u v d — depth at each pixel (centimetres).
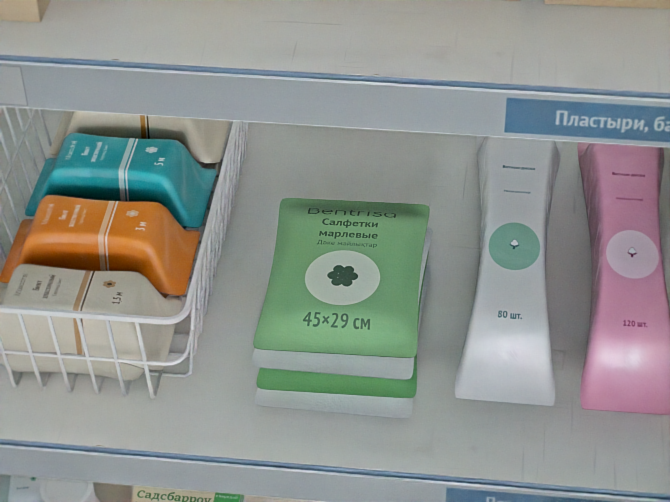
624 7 80.9
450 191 116.3
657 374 98.2
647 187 107.4
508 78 76.8
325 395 100.8
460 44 78.8
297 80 77.2
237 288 109.4
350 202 106.4
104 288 100.5
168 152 110.2
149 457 98.8
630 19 80.1
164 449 99.2
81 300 99.7
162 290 104.9
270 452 98.9
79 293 100.2
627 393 98.2
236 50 78.9
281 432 100.0
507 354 99.0
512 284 100.9
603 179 108.1
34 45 79.5
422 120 77.9
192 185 111.4
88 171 109.0
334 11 81.1
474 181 117.0
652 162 109.3
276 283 99.9
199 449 99.1
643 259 102.4
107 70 78.2
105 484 135.3
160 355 100.8
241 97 78.3
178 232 107.7
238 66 77.9
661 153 111.3
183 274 106.2
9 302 99.7
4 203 116.3
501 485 97.0
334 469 97.9
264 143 120.7
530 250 103.2
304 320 97.4
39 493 129.9
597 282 102.2
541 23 80.0
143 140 111.2
